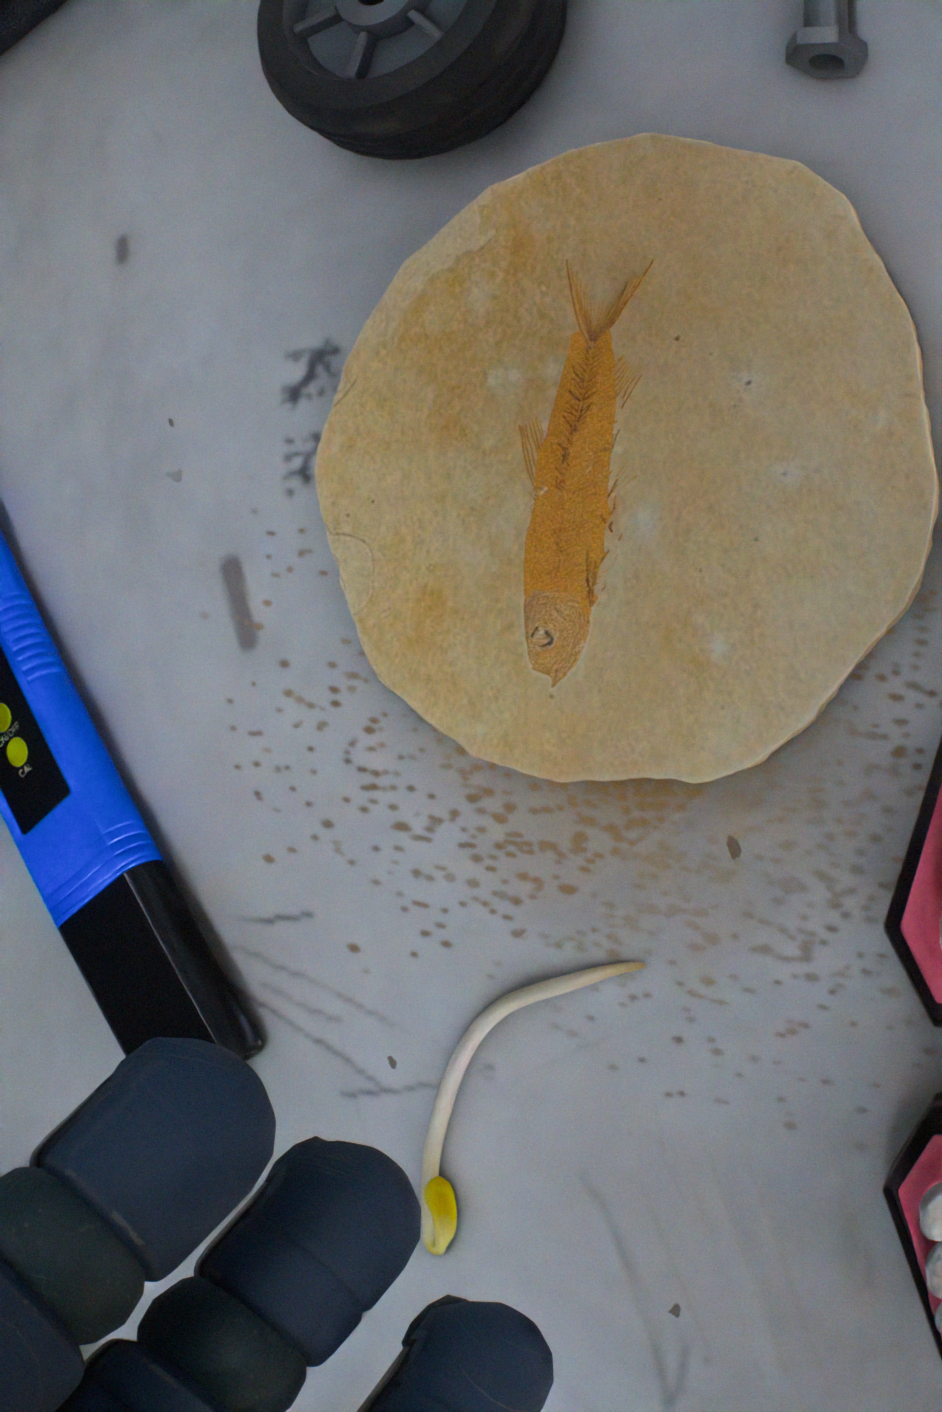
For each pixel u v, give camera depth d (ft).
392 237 0.865
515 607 0.791
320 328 0.887
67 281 0.986
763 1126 0.755
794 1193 0.746
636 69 0.793
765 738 0.729
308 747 0.885
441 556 0.812
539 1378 0.357
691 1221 0.772
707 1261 0.767
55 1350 0.272
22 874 0.994
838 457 0.713
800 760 0.751
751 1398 0.751
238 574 0.910
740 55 0.765
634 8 0.794
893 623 0.717
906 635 0.726
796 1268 0.743
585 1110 0.802
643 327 0.760
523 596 0.789
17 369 1.006
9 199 1.020
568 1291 0.804
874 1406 0.718
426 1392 0.346
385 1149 0.859
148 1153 0.303
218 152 0.928
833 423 0.714
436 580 0.813
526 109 0.825
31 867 0.932
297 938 0.888
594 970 0.792
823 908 0.744
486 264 0.802
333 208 0.885
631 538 0.762
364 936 0.867
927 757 0.721
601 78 0.803
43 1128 0.988
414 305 0.822
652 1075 0.784
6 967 1.003
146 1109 0.310
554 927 0.812
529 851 0.818
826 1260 0.736
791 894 0.750
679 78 0.781
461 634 0.806
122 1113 0.309
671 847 0.781
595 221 0.772
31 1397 0.266
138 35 0.968
